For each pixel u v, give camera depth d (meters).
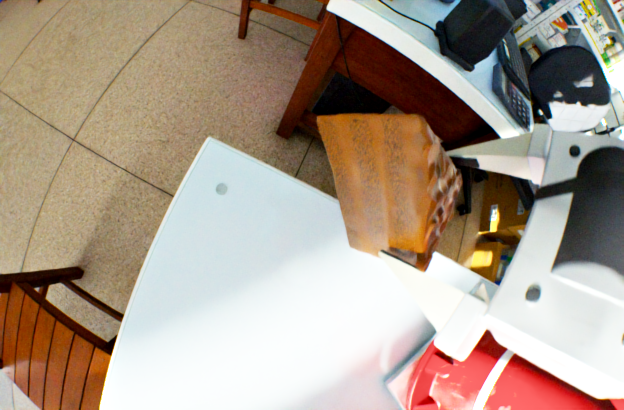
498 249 1.118
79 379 0.361
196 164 0.240
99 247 0.809
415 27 0.374
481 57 0.331
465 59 0.354
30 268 0.681
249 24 1.145
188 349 0.208
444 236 1.224
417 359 0.248
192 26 1.062
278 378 0.224
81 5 0.896
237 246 0.238
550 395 0.100
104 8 0.941
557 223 0.063
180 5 1.066
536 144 0.096
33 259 0.694
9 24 0.684
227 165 0.248
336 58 0.598
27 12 0.747
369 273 0.267
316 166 1.097
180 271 0.220
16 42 0.723
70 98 0.843
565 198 0.064
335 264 0.259
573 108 0.654
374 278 0.268
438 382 0.230
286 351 0.231
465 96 0.413
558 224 0.063
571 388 0.086
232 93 1.056
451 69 0.378
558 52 0.576
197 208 0.234
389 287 0.271
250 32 1.136
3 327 0.300
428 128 0.102
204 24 1.081
